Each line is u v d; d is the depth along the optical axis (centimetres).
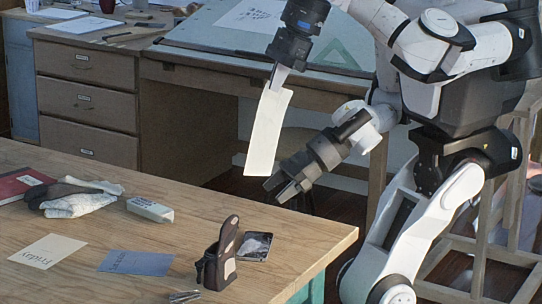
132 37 387.5
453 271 361.3
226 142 445.9
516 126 324.1
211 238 212.5
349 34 363.5
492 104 216.3
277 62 190.4
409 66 181.0
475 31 183.9
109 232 214.3
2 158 257.8
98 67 386.5
